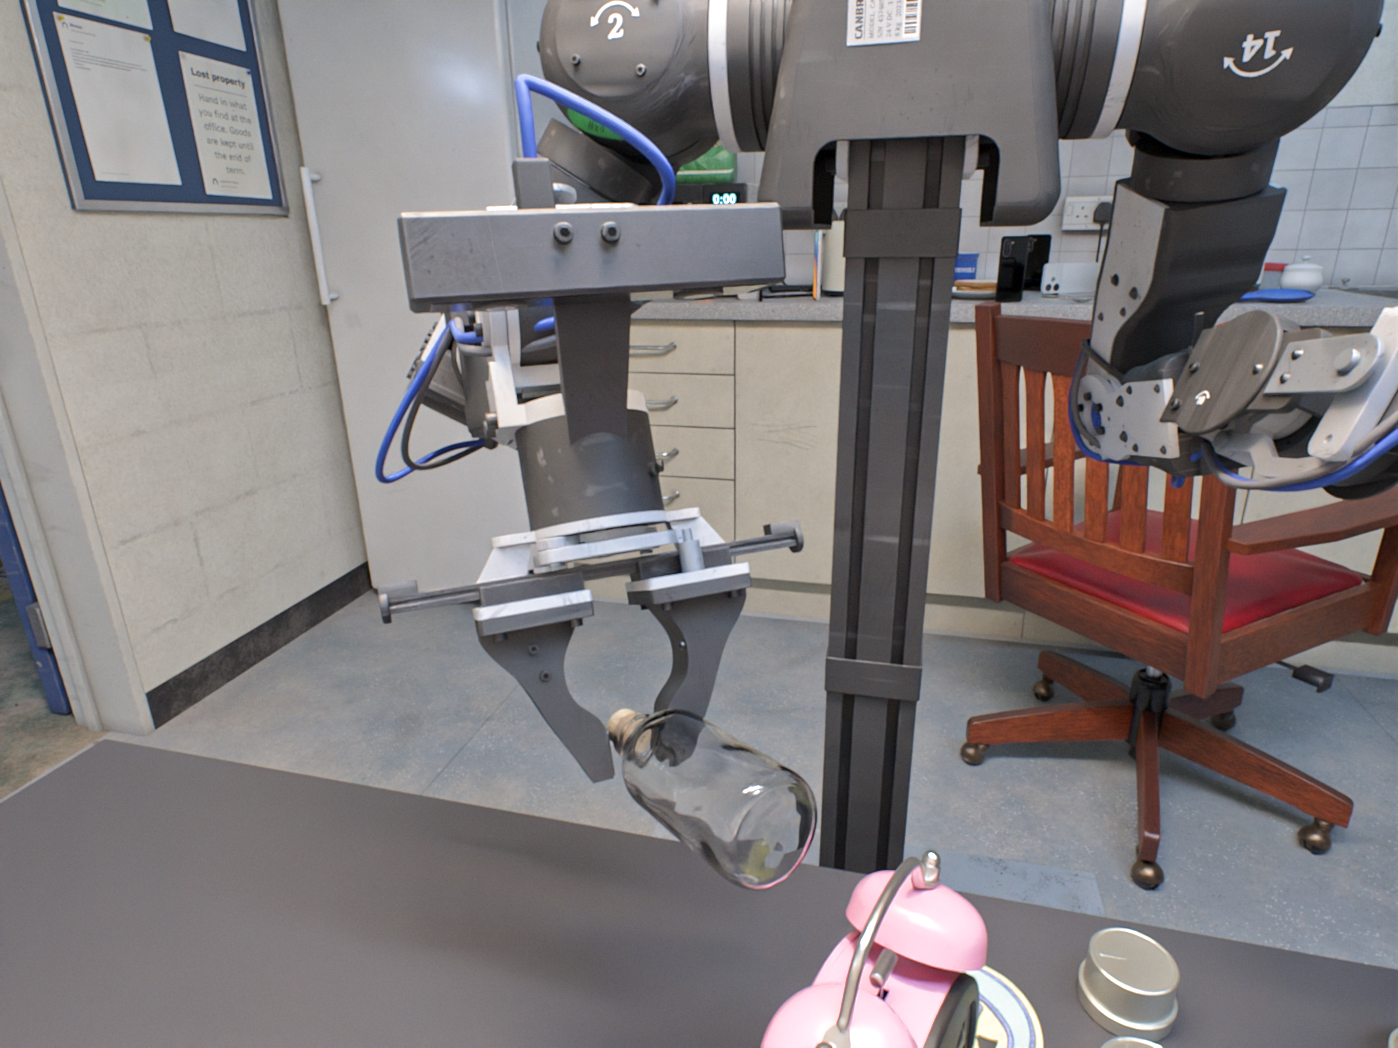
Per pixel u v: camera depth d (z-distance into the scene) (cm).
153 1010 42.0
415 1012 41.6
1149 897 138.9
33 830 54.9
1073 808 160.5
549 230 25.2
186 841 53.7
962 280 212.3
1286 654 135.2
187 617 197.3
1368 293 212.0
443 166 205.7
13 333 158.9
